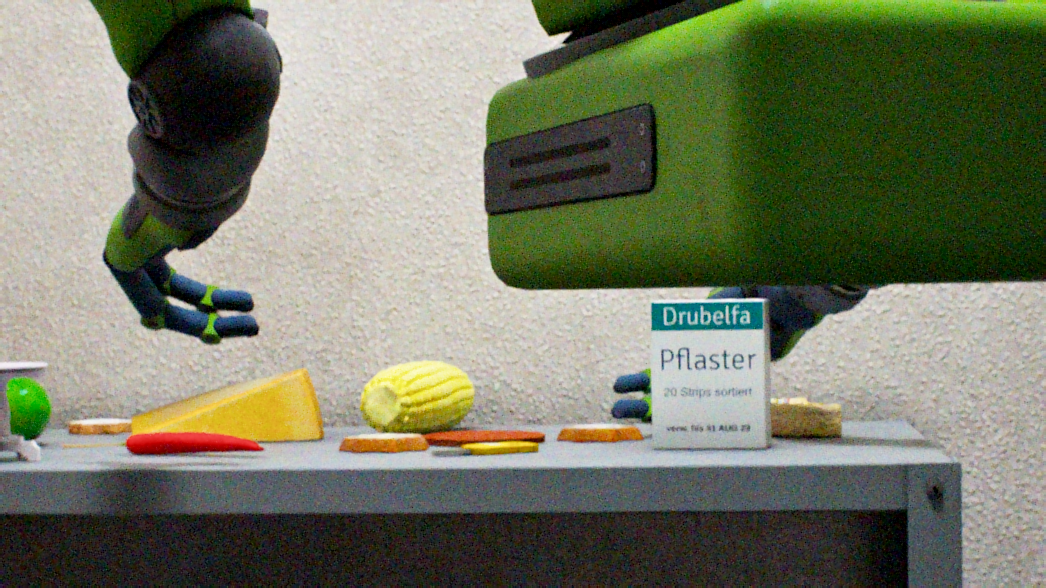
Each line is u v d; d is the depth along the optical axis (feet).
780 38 1.838
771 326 4.662
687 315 4.543
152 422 5.054
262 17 3.879
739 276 1.905
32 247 5.729
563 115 2.316
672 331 4.551
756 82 1.841
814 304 4.540
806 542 5.501
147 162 3.639
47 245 5.724
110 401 5.707
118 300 5.703
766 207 1.840
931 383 5.462
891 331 5.472
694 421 4.541
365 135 5.623
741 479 4.159
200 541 5.682
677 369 4.550
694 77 1.940
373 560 5.630
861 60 1.854
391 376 5.014
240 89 3.503
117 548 5.708
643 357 5.545
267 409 4.994
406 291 5.614
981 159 1.888
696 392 4.540
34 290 5.729
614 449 4.598
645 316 5.544
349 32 5.626
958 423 5.455
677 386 4.550
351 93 5.627
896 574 5.401
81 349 5.715
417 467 4.234
